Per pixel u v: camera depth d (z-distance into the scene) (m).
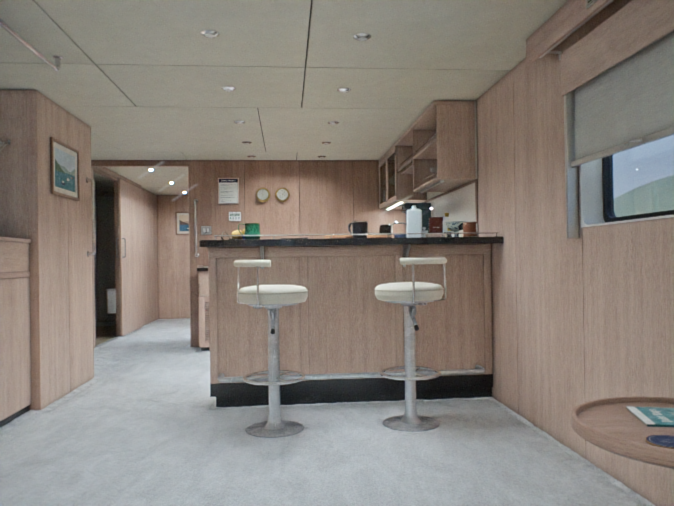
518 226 3.185
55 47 2.801
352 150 5.555
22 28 2.570
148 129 4.553
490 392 3.637
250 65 3.101
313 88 3.532
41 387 3.484
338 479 2.323
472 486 2.231
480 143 3.784
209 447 2.747
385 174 6.098
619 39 2.090
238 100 3.771
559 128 2.693
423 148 4.549
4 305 3.147
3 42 2.729
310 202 6.045
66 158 3.916
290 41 2.770
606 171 2.474
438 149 3.823
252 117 4.222
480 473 2.364
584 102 2.434
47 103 3.634
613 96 2.215
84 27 2.569
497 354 3.533
